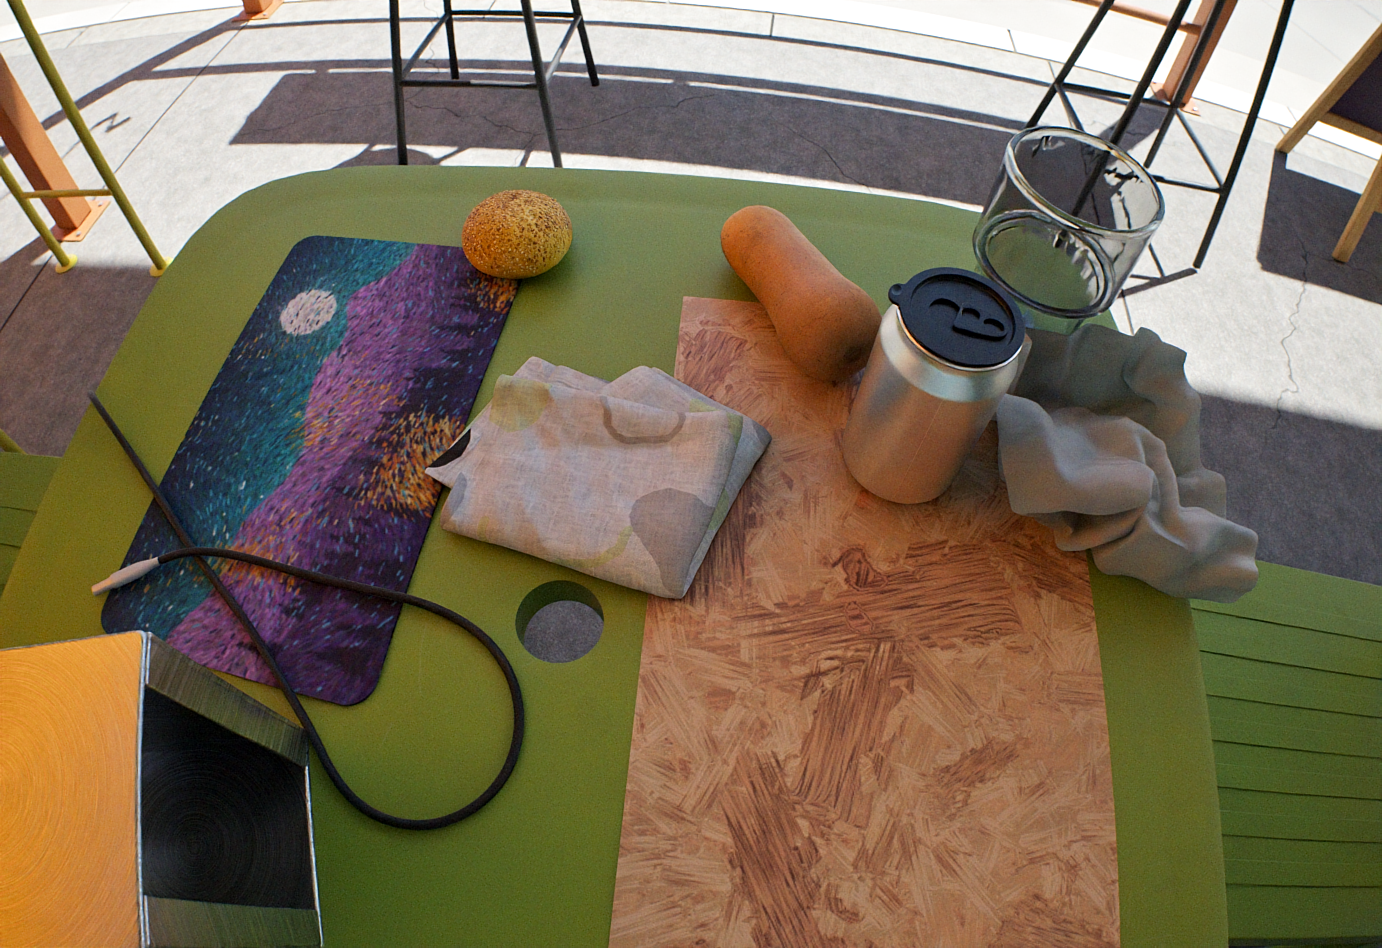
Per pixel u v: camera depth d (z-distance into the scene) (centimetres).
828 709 36.6
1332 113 165.9
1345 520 123.4
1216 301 150.8
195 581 38.7
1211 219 144.4
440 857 32.7
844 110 178.0
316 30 199.9
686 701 36.7
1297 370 142.0
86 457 42.8
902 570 40.3
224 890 30.8
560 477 40.6
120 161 170.4
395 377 45.8
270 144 170.6
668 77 183.3
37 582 38.5
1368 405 138.2
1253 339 145.7
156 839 31.6
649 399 43.8
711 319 48.6
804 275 43.7
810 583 39.9
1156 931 30.8
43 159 140.0
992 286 34.2
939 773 35.0
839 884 32.4
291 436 43.5
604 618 39.0
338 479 42.1
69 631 37.1
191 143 172.6
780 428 44.6
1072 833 33.3
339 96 180.4
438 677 37.0
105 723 21.1
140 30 209.4
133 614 37.6
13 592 38.0
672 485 40.0
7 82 123.3
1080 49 144.0
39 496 71.2
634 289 49.9
